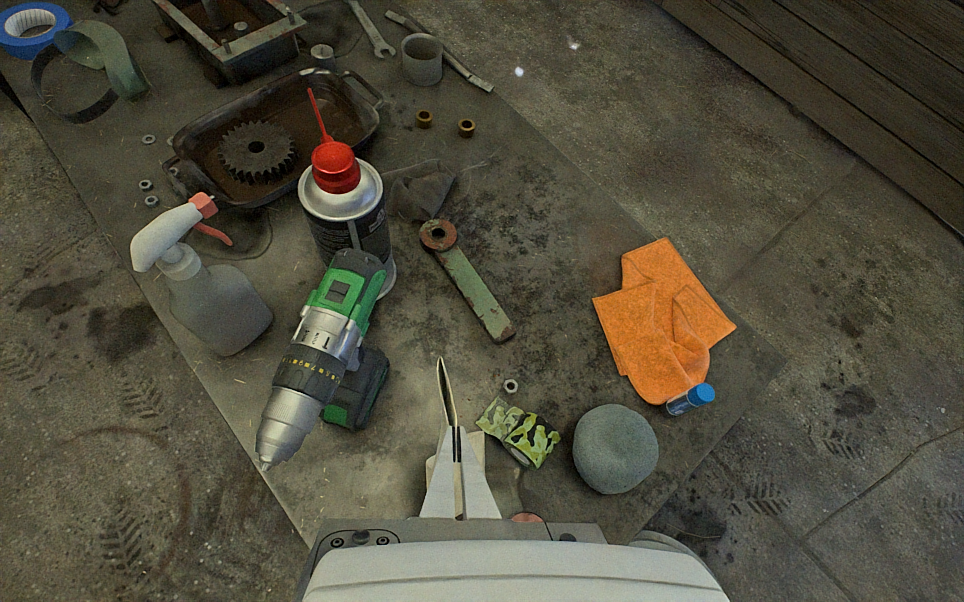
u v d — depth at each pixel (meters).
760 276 1.840
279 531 1.275
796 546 1.418
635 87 2.235
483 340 0.665
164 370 1.421
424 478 0.578
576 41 2.331
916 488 1.541
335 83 0.795
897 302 1.867
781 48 2.145
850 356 1.732
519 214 0.767
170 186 0.713
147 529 1.240
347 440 0.586
